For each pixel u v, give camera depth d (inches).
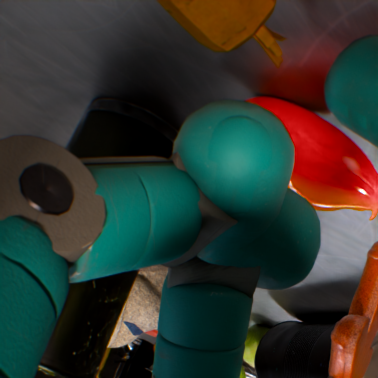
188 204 4.33
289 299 25.46
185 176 4.39
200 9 6.70
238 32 6.94
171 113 12.39
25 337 2.97
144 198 3.98
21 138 3.38
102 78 11.83
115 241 3.84
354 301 14.95
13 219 3.12
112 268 4.04
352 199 9.40
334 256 17.72
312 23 7.95
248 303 5.46
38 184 3.33
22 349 2.93
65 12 9.71
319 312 25.69
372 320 14.67
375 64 4.98
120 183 3.86
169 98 11.74
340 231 15.55
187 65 10.24
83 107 13.63
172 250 4.43
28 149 3.39
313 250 5.39
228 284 5.25
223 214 4.59
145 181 4.04
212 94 10.98
